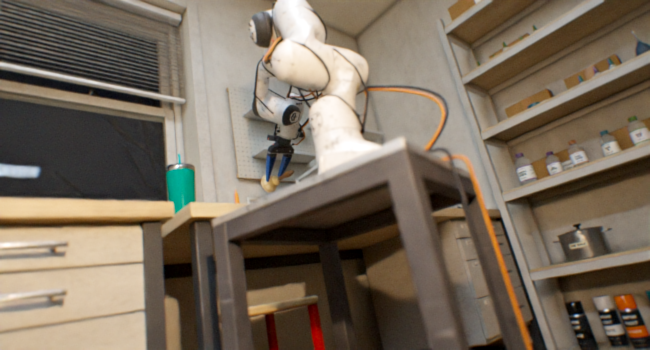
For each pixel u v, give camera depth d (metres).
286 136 1.585
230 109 1.992
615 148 1.620
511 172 2.068
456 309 0.519
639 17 1.741
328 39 2.850
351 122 0.859
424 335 1.815
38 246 0.697
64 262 0.750
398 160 0.575
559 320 1.881
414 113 2.622
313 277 1.967
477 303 1.640
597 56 1.850
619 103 1.771
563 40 1.864
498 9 2.061
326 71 0.903
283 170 1.696
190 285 1.556
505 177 2.131
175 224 0.993
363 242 1.946
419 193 0.557
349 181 0.623
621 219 1.731
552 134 1.971
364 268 2.226
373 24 2.977
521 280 1.963
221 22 2.205
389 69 2.820
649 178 1.670
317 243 1.032
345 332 0.975
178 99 1.915
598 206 1.799
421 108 2.583
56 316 0.712
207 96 1.952
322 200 0.648
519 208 2.062
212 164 1.817
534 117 1.852
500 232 2.007
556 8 2.004
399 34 2.776
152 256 0.858
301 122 2.187
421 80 2.601
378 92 2.882
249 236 0.775
